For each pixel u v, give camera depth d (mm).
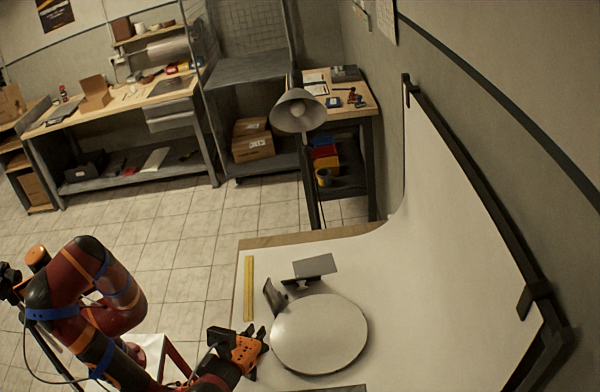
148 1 2979
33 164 3083
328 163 2480
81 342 694
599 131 353
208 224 2892
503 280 580
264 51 3246
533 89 499
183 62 3285
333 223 2697
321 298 1241
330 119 1944
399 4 1180
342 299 1224
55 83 3346
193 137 3683
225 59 3249
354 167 2458
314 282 1338
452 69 841
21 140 2914
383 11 1379
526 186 574
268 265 1437
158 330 2131
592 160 377
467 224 748
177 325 2152
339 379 1020
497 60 601
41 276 671
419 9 983
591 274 391
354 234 1503
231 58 3241
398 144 1652
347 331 1121
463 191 752
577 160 412
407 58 1238
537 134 512
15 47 3045
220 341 836
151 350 1314
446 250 922
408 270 1222
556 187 476
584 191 402
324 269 1379
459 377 816
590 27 322
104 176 3374
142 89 3017
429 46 976
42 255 905
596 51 324
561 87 421
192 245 2723
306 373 1026
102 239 2926
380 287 1261
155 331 2127
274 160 3165
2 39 2964
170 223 2970
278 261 1447
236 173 3095
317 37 3267
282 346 1111
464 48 740
